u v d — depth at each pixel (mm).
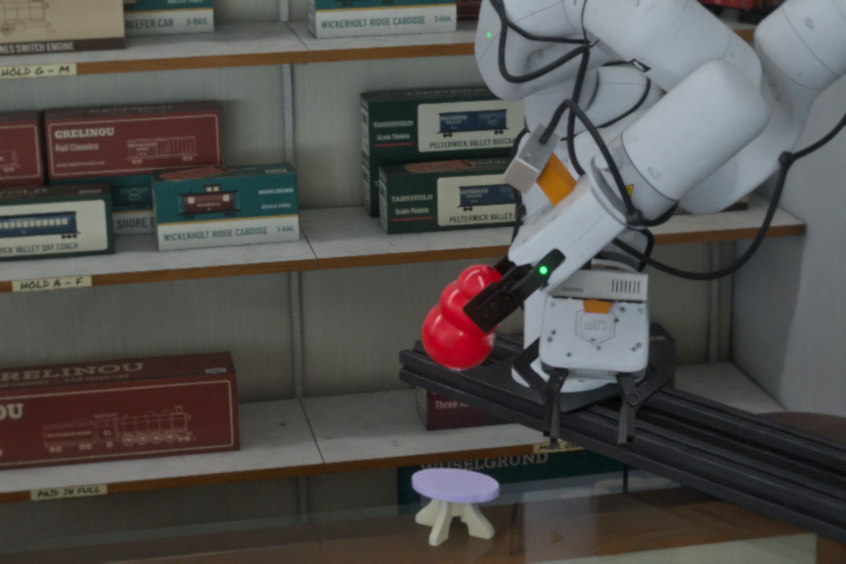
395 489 3596
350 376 3506
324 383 3499
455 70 3371
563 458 3377
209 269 3026
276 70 3303
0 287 2962
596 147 1693
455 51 3003
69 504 3465
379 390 3527
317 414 3400
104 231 3088
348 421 3363
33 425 3143
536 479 3378
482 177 3200
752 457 2050
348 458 3190
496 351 2341
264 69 3297
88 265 3041
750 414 2082
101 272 2999
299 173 3368
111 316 3374
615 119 1976
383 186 3203
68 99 3241
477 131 3303
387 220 3190
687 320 3619
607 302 1635
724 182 1686
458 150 3306
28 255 3074
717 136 1431
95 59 2907
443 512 1858
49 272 3004
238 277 3402
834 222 3113
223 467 3159
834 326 3145
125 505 3489
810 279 3235
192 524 3529
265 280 3415
